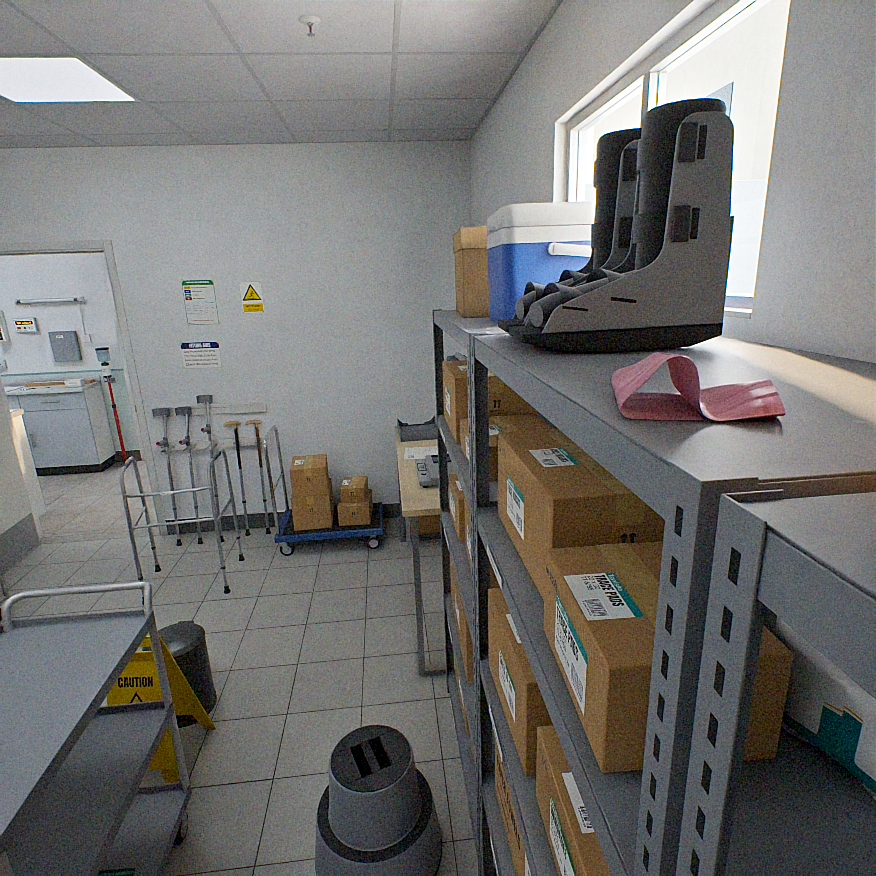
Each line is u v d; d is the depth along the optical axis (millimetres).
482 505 1311
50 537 4265
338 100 2746
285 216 3693
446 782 2083
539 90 2115
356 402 4096
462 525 1984
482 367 1217
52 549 4067
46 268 5436
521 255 1280
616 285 847
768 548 283
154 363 3874
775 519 291
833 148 785
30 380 5697
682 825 388
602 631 624
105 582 3587
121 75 2317
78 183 3518
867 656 227
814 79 810
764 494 318
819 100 804
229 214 3655
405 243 3817
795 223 865
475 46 2158
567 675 723
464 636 1875
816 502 310
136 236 3637
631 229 976
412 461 2978
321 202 3691
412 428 3604
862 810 556
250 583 3508
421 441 3329
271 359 3946
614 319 862
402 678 2630
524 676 1018
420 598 2515
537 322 912
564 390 621
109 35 1944
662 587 395
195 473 4125
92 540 4187
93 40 1979
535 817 985
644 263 889
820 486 349
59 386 5555
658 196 845
